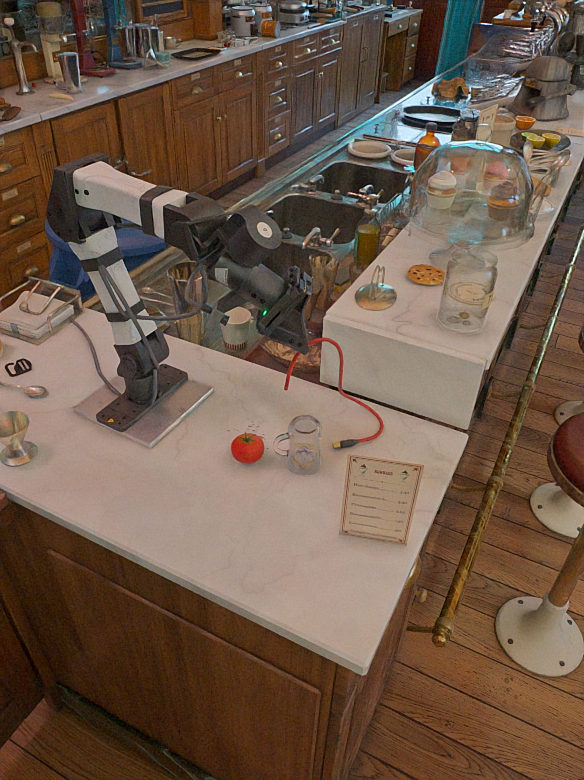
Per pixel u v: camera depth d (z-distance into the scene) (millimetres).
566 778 1532
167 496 1026
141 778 1515
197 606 950
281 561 930
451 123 3049
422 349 1111
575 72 2640
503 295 1252
